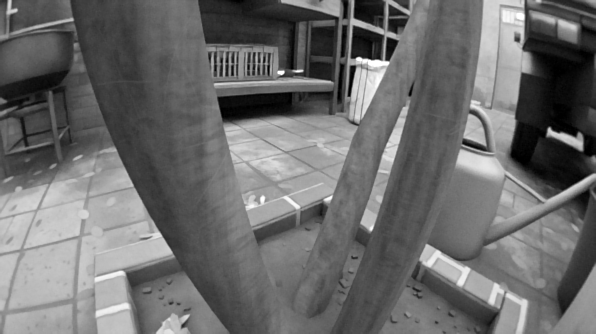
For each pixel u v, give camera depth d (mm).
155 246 370
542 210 322
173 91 70
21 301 209
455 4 136
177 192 84
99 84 61
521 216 367
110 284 273
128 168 80
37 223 410
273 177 819
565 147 1873
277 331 175
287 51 2062
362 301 215
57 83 747
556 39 466
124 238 464
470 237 433
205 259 110
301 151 1058
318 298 318
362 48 2665
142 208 584
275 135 1250
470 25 132
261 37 1868
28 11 712
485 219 415
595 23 295
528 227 533
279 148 1086
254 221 471
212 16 1568
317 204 565
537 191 761
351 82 2703
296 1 1309
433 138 156
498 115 3565
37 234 378
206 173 91
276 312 168
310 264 331
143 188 85
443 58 147
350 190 323
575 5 342
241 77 1371
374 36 2317
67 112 933
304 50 2171
